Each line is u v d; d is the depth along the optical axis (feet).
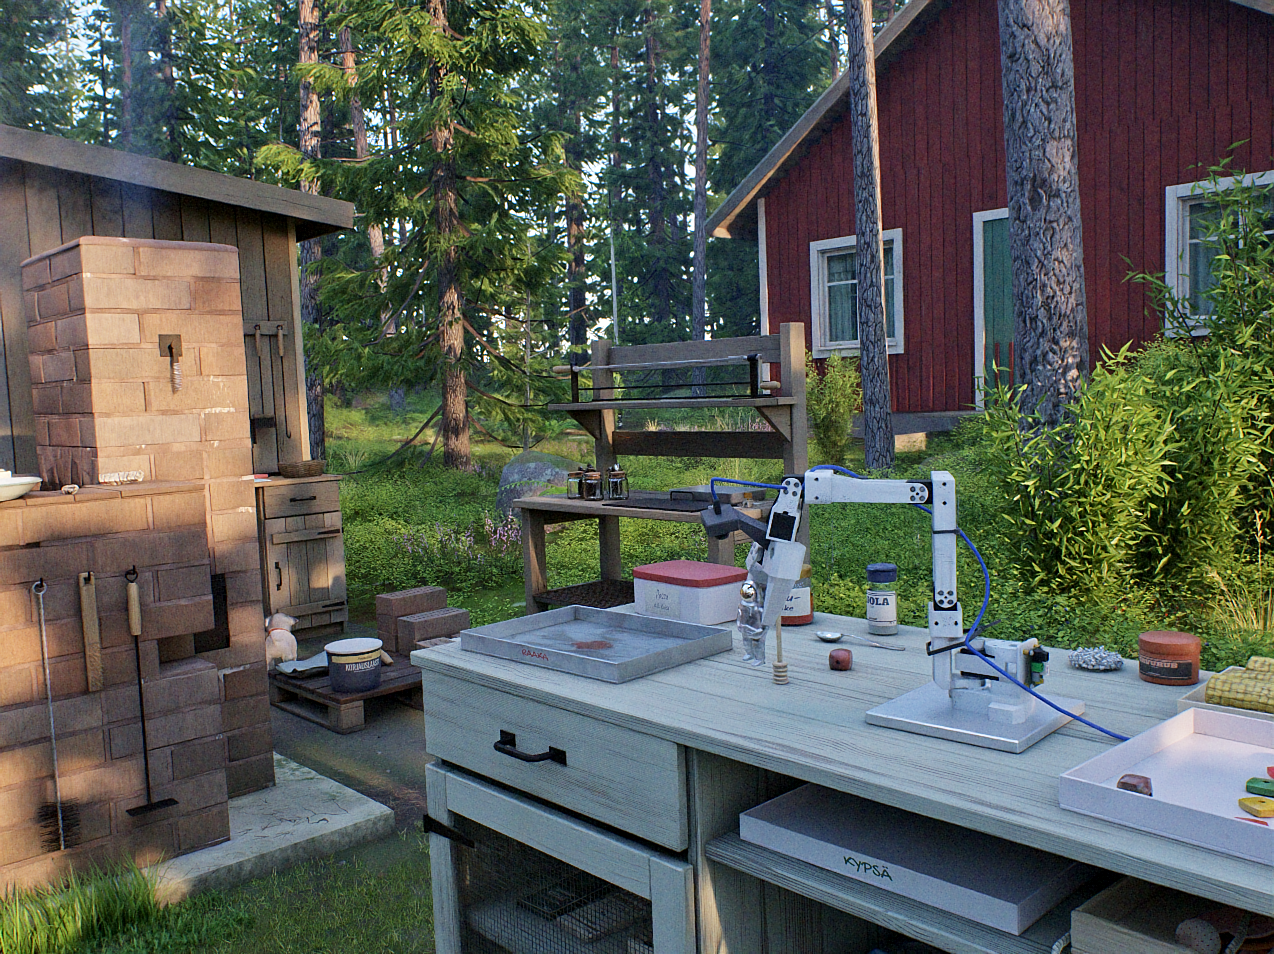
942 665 3.933
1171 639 4.327
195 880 8.657
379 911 8.316
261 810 9.972
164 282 9.710
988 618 11.403
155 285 9.659
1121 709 4.032
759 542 4.039
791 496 3.991
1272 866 2.727
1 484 7.797
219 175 17.223
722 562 10.635
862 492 3.934
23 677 8.176
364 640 13.444
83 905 7.995
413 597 15.101
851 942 4.824
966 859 3.894
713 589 5.708
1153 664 4.332
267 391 18.714
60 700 8.362
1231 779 3.276
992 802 3.207
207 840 9.170
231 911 8.301
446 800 5.285
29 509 8.161
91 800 8.538
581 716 4.460
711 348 12.233
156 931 8.131
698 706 4.283
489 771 4.985
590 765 4.446
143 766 8.795
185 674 9.005
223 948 7.804
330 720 12.943
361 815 9.758
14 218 16.017
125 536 8.637
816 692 4.410
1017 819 3.078
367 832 9.678
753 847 4.098
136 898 8.267
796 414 11.314
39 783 8.280
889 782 3.399
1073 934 3.252
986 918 3.448
